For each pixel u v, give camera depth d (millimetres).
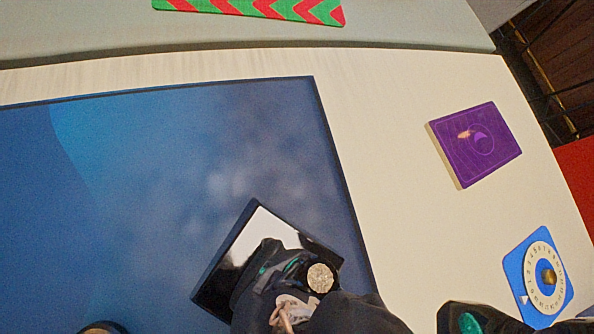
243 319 59
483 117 242
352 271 157
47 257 113
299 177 170
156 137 154
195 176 152
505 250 199
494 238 200
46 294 107
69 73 153
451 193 203
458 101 248
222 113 172
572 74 1372
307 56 213
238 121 173
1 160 121
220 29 199
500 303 179
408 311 158
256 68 195
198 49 200
